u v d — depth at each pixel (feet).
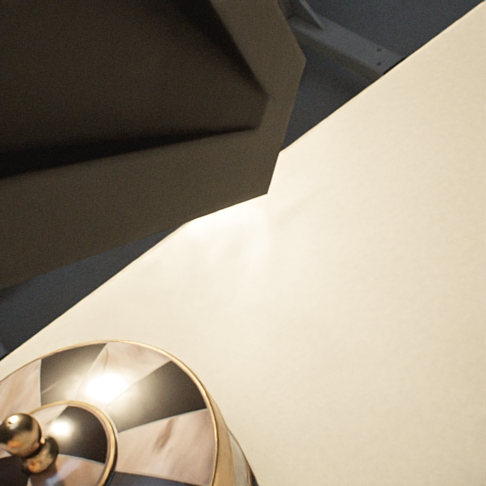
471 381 0.665
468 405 0.652
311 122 5.705
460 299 0.717
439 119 0.863
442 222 0.777
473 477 0.614
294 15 5.541
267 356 0.745
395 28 6.065
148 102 0.185
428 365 0.687
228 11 0.183
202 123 0.197
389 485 0.632
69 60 0.164
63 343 0.833
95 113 0.173
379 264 0.770
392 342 0.712
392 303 0.738
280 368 0.732
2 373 0.834
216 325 0.786
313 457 0.667
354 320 0.739
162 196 0.176
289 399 0.709
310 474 0.659
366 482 0.639
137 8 0.176
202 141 0.186
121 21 0.173
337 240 0.804
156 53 0.184
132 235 0.169
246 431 0.703
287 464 0.671
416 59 0.935
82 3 0.164
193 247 0.860
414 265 0.756
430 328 0.709
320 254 0.800
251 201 0.875
